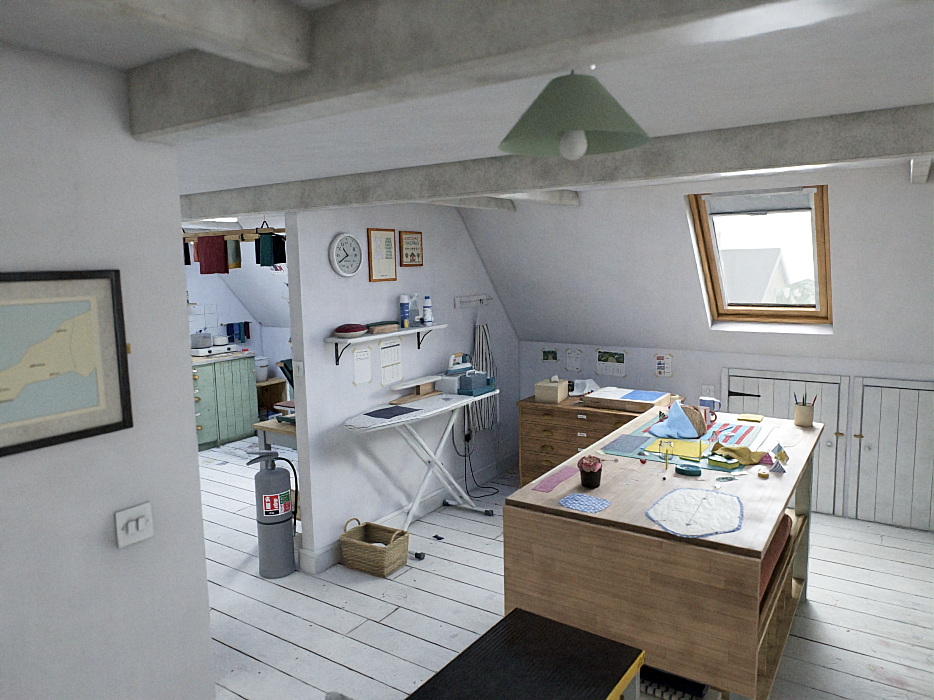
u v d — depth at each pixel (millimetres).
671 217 4191
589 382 5121
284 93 1207
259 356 7435
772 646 2853
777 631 2965
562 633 2088
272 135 2248
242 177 3303
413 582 3762
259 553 3871
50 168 1354
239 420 6827
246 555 4159
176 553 1637
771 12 791
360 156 2732
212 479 5657
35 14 1138
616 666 1913
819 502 4624
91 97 1415
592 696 1784
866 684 2790
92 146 1422
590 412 4514
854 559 3926
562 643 2033
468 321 5138
